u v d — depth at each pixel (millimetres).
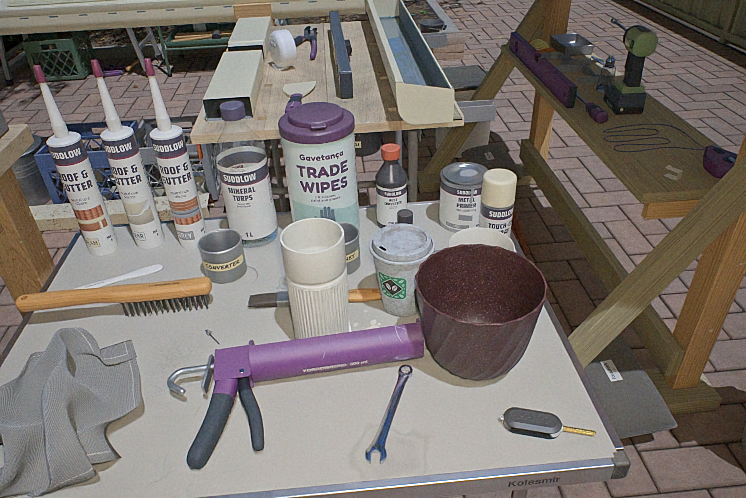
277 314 862
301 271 698
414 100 1145
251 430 662
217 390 698
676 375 1511
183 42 3900
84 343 799
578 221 1977
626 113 1608
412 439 672
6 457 622
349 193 947
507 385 733
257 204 960
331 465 648
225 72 1340
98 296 838
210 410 677
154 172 2733
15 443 631
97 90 3834
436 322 671
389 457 654
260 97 1337
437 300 782
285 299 868
